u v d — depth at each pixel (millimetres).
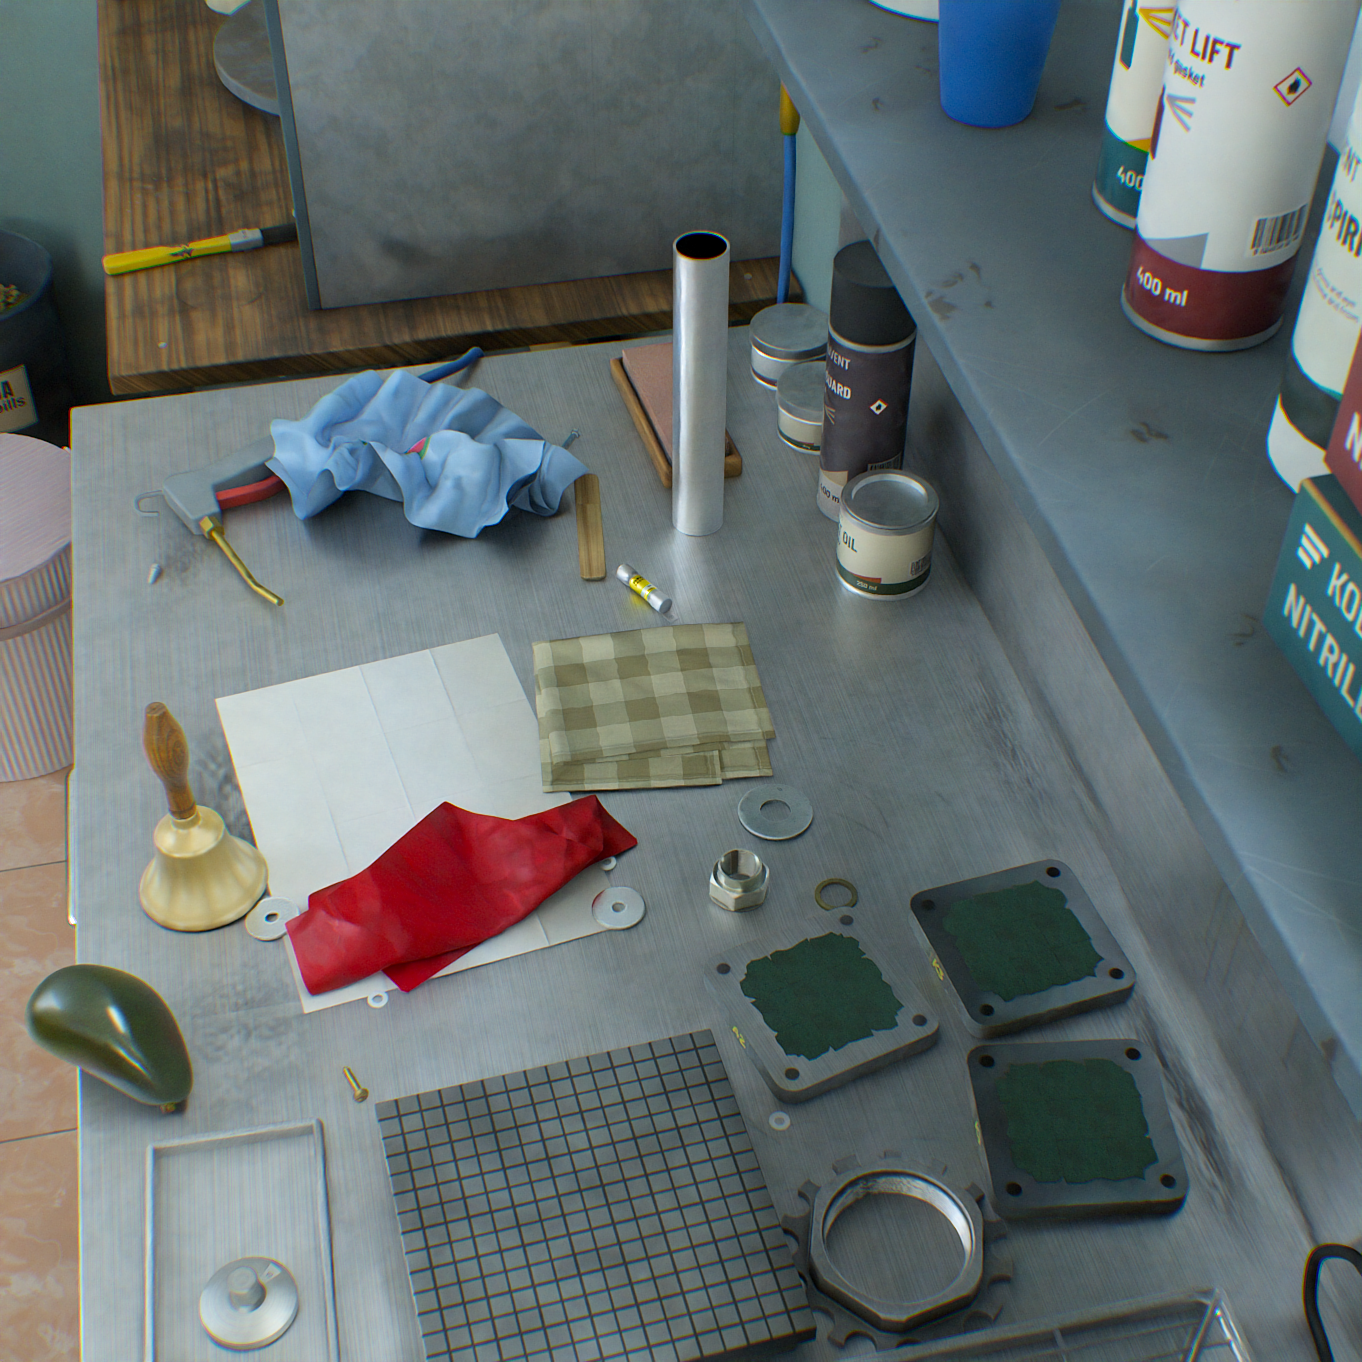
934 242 867
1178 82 746
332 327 1881
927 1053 1213
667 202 1904
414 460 1551
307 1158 1154
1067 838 1339
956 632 1487
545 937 1275
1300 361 713
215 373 1845
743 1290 1059
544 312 1901
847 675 1453
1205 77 734
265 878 1305
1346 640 633
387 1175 1150
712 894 1298
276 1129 1156
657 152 1865
